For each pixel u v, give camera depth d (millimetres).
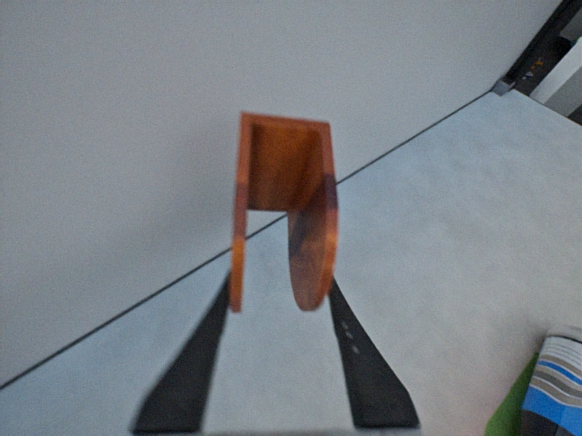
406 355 419
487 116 750
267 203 300
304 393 387
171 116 240
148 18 179
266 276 477
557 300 477
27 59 158
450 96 646
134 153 244
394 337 432
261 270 482
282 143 202
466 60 550
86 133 207
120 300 405
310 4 244
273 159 221
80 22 160
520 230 553
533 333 446
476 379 406
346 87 367
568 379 354
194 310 441
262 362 405
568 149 692
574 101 1975
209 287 462
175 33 195
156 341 414
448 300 469
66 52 166
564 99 1990
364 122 472
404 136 651
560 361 372
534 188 616
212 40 214
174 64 210
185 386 121
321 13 258
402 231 539
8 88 162
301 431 112
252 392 385
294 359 409
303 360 409
